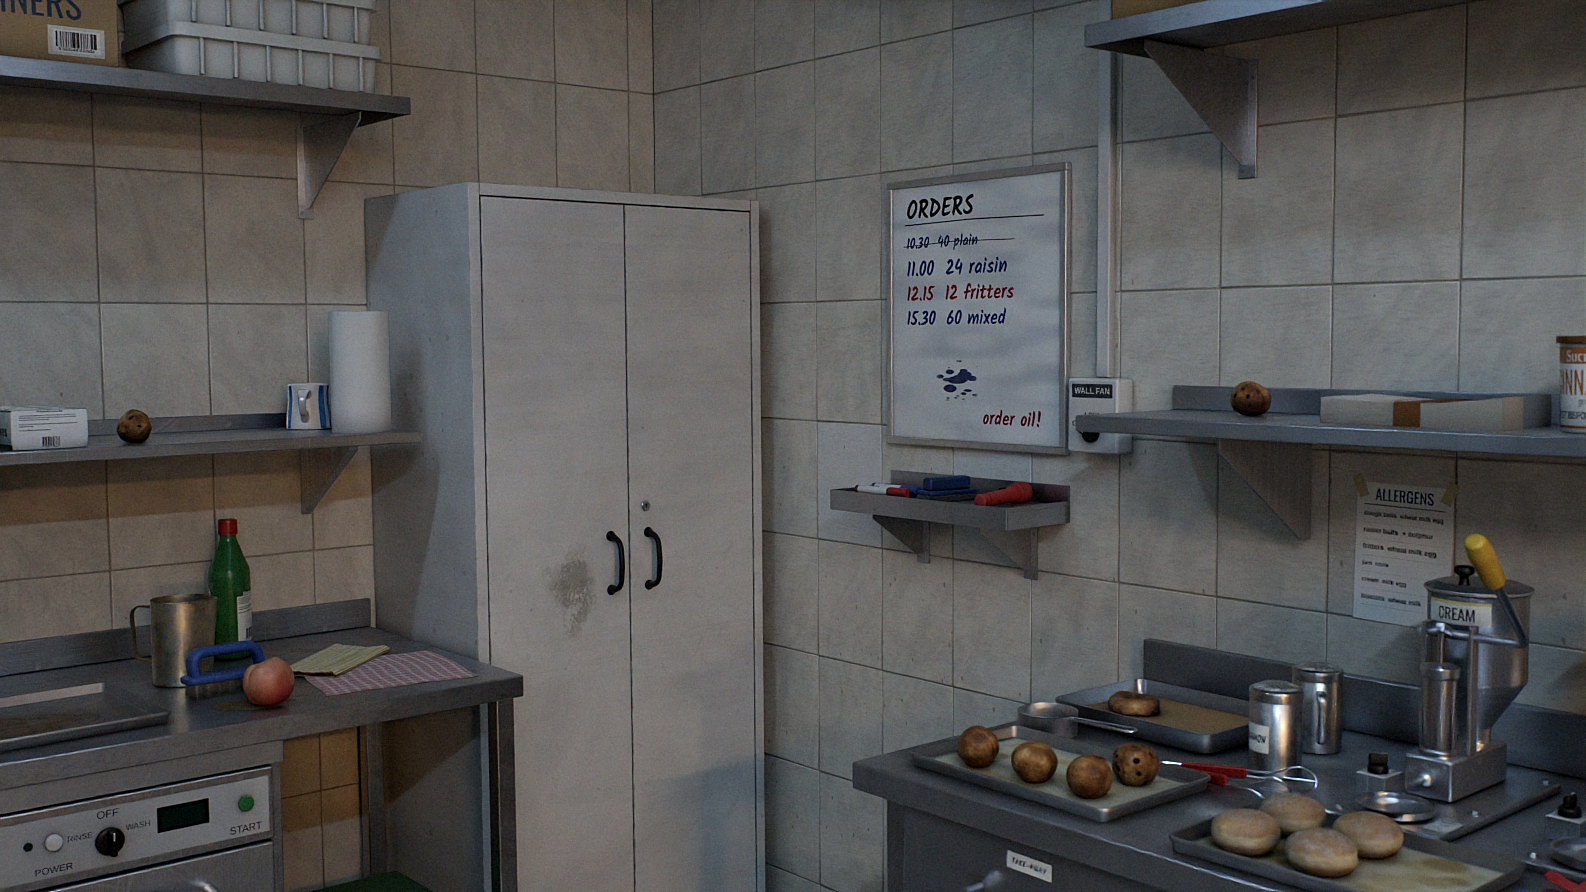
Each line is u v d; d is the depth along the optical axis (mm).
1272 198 2411
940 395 2972
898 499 2847
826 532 3267
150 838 2356
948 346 2949
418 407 3059
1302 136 2366
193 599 2769
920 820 2116
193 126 2972
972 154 2891
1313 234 2360
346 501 3212
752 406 3327
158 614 2675
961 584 2971
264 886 2478
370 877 3005
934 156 2967
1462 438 1921
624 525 3124
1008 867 1995
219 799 2423
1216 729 2300
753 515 3344
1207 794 2016
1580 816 1782
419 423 3059
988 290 2863
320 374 3162
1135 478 2642
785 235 3319
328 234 3158
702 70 3513
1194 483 2550
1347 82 2304
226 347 3034
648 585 3162
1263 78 2412
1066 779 2076
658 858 3222
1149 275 2597
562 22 3493
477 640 2922
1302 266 2377
